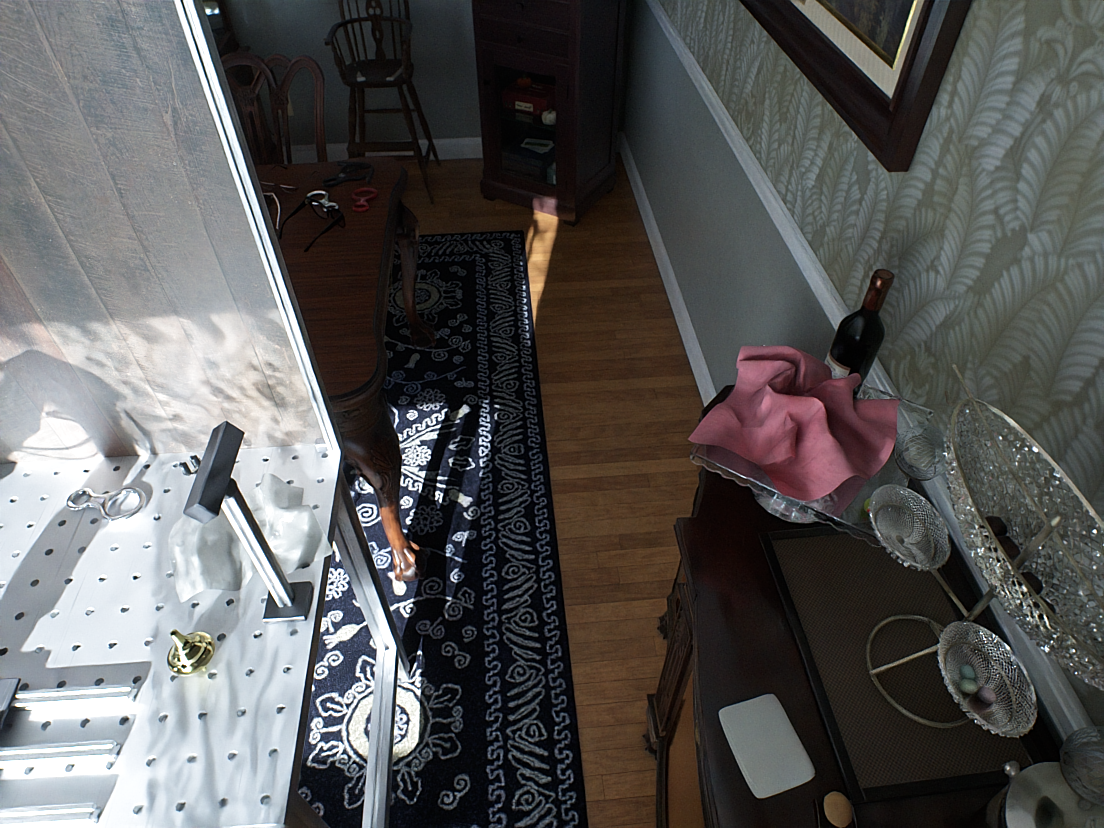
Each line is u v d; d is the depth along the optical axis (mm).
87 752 860
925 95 1115
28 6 717
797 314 1730
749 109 1957
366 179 2143
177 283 976
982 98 1020
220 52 3097
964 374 1106
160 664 960
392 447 1669
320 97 2312
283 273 971
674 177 2828
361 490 2292
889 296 1310
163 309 1005
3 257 922
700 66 2381
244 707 921
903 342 1273
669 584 2062
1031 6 911
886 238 1306
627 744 1751
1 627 995
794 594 1060
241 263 962
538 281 3086
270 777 861
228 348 1066
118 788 850
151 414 1151
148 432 1181
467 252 3232
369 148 3283
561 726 1777
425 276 3104
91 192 870
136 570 1062
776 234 1827
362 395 1532
